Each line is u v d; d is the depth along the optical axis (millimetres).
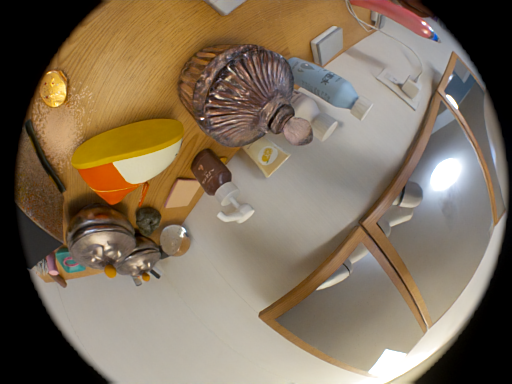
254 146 182
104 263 84
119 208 143
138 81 68
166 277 375
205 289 308
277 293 240
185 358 153
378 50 158
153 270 265
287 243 241
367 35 155
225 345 276
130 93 70
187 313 313
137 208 177
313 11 79
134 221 187
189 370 117
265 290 250
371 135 193
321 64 182
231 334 277
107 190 78
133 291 233
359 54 184
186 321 283
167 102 110
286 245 241
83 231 60
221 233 291
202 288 312
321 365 163
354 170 206
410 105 146
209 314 306
